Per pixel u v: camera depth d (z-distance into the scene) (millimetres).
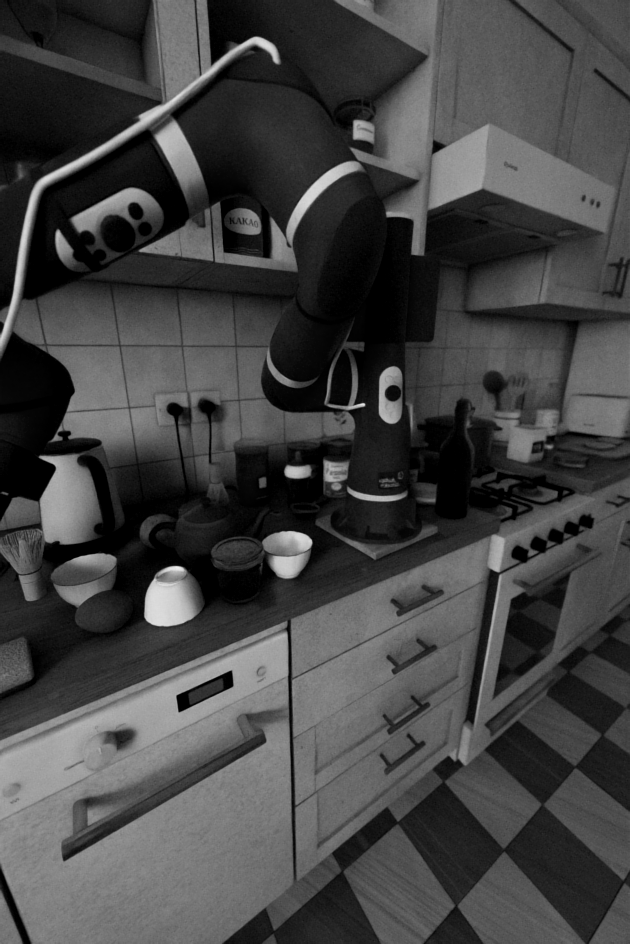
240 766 681
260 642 632
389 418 742
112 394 924
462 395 1649
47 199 326
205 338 1008
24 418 437
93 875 571
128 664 497
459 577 926
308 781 806
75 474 720
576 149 1151
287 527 881
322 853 911
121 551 777
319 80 894
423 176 883
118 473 977
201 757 626
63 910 558
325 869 981
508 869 980
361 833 1055
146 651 514
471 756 1183
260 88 351
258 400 1136
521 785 1170
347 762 869
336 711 796
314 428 1272
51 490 715
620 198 1353
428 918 896
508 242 1153
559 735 1323
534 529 1005
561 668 1604
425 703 924
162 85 583
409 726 982
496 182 808
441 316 1457
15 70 541
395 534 778
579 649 1706
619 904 917
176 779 548
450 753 1221
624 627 1842
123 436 962
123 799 565
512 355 1769
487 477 1388
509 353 1753
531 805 1118
